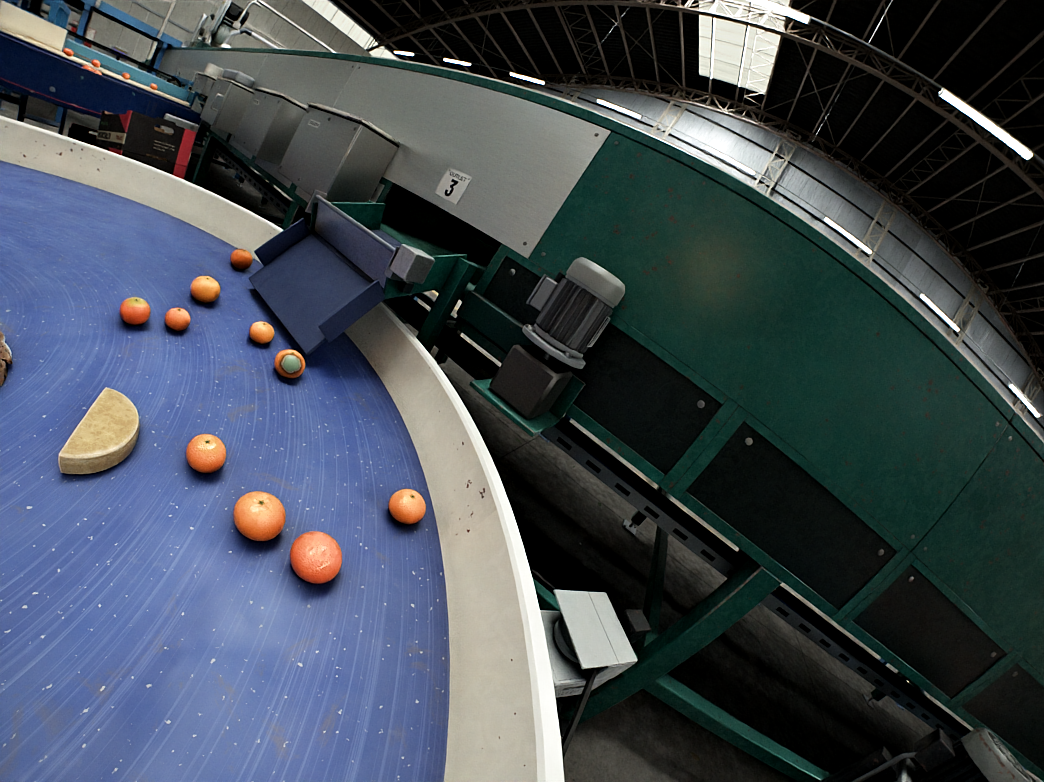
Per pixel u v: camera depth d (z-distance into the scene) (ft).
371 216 3.221
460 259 2.844
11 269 0.910
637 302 2.564
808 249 2.059
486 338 3.050
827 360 2.082
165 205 2.563
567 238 2.715
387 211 3.537
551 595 3.135
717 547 2.933
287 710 0.694
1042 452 1.351
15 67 1.978
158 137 2.771
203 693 0.582
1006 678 1.375
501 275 2.965
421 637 1.189
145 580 0.694
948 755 1.210
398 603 1.266
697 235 2.352
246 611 0.863
